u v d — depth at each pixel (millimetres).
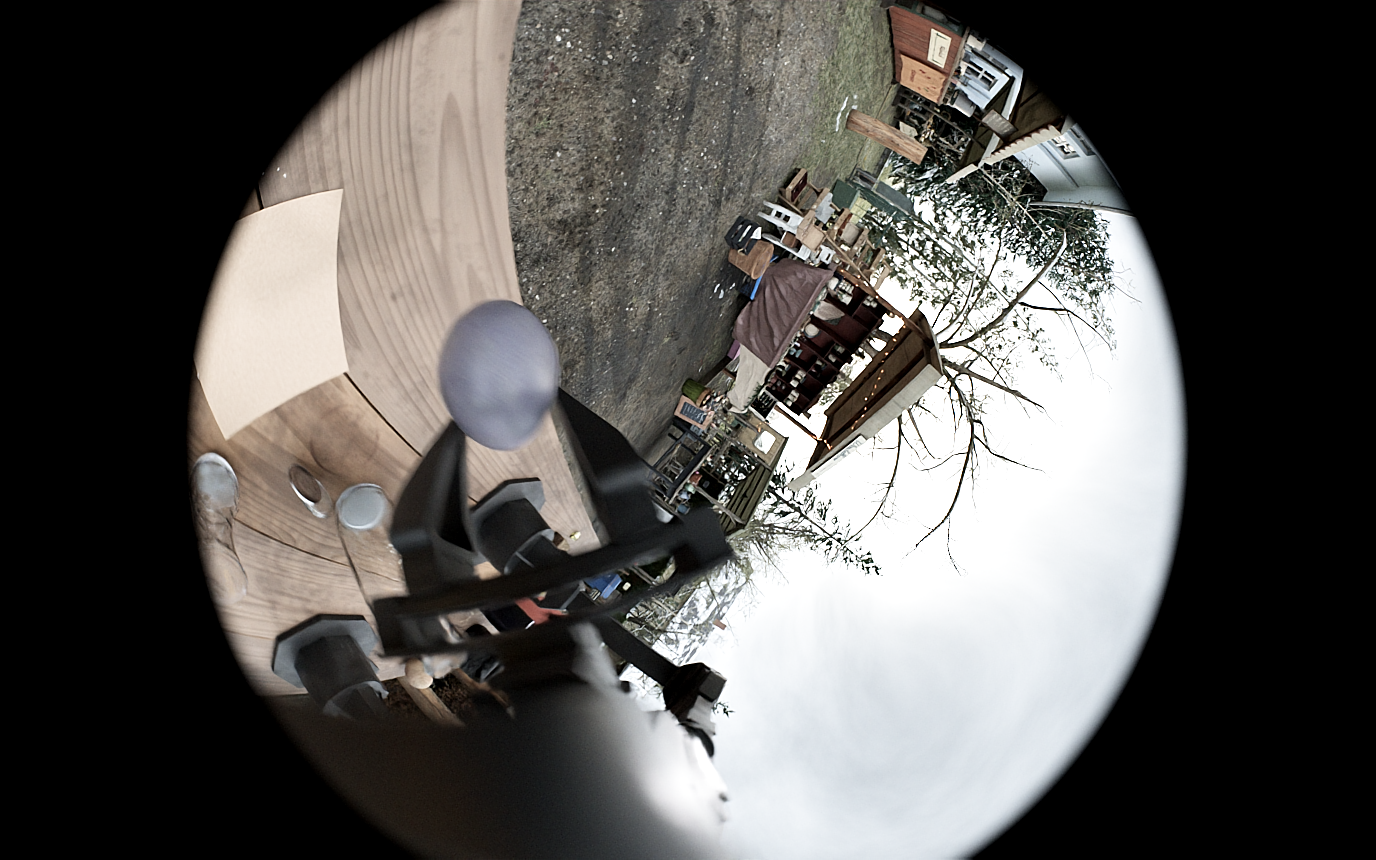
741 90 696
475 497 323
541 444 408
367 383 118
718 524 108
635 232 1154
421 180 68
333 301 62
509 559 345
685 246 1574
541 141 468
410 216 80
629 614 7087
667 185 1041
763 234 2297
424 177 68
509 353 88
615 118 555
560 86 323
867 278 2355
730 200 1525
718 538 105
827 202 1961
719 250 1956
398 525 61
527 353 94
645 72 416
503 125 80
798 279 2377
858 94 1116
